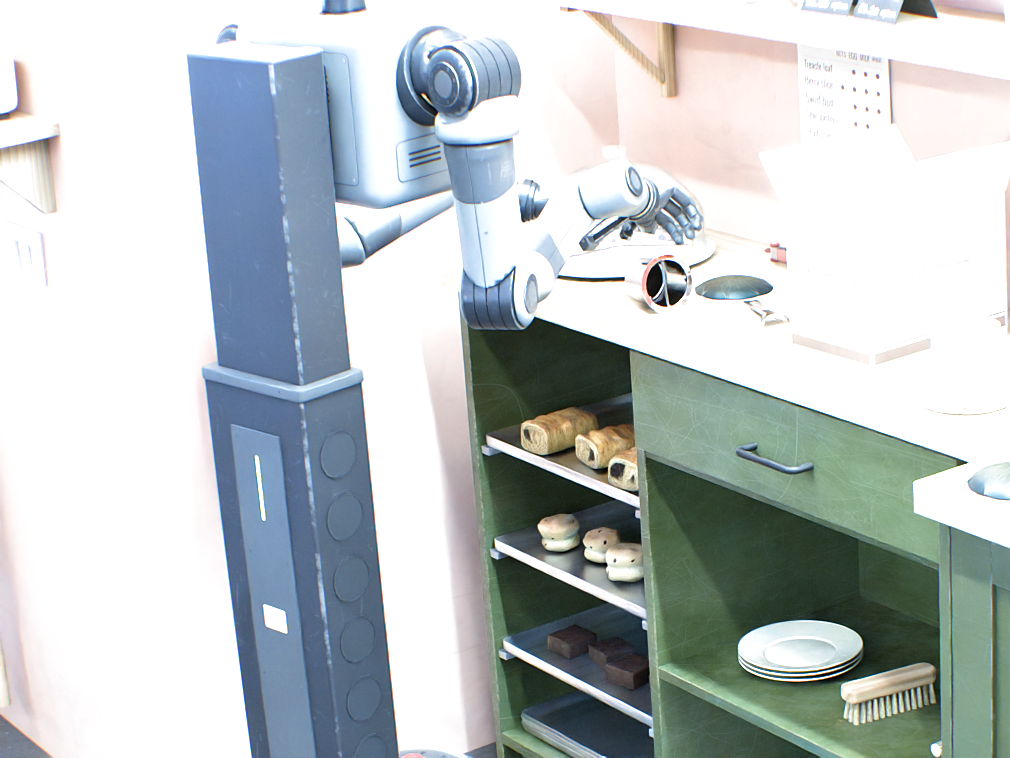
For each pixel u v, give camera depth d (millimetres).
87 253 3803
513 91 3174
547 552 4164
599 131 4285
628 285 3725
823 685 3753
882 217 3264
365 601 3398
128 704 4143
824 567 4010
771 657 3810
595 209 3547
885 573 4003
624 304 3757
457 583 4355
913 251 3320
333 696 3392
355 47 3159
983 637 2990
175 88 3791
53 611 4332
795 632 3881
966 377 3174
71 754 4449
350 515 3345
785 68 3897
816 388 3319
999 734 3024
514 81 3167
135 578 3975
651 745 4183
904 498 3234
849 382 3333
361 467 3342
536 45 4163
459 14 4058
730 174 4085
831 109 3824
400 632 4310
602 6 3820
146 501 3951
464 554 4348
